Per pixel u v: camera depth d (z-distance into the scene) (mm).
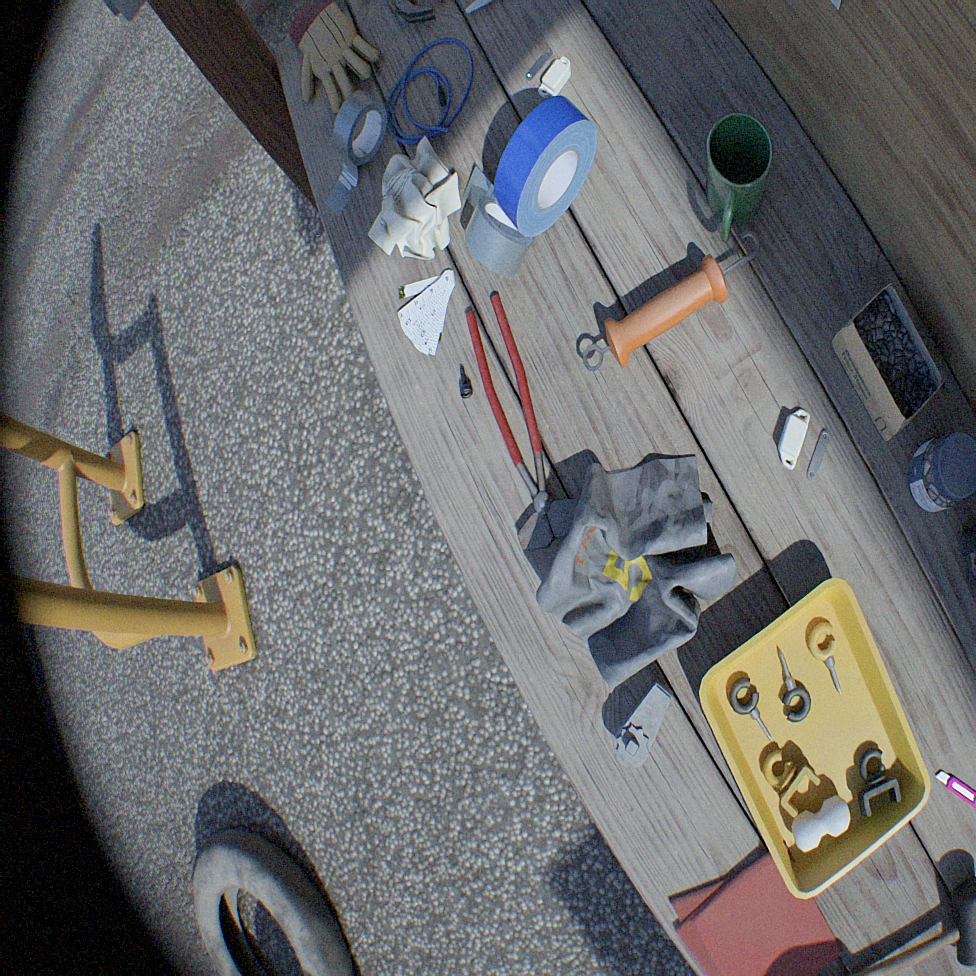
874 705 713
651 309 772
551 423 789
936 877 665
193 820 1387
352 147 813
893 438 779
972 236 624
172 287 1746
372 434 1640
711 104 869
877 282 817
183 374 1684
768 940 651
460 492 775
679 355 804
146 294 1746
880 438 779
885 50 608
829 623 729
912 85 597
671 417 789
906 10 544
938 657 726
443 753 1478
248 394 1667
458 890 1400
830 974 643
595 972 1354
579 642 740
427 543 1585
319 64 881
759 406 790
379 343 813
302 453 1632
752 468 776
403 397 798
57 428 1651
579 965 1359
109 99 1957
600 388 796
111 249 1793
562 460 780
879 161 727
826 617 736
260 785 1435
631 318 772
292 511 1600
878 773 680
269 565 1569
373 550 1581
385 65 898
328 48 883
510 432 778
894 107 645
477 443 786
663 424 787
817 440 781
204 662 1503
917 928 650
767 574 753
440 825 1438
